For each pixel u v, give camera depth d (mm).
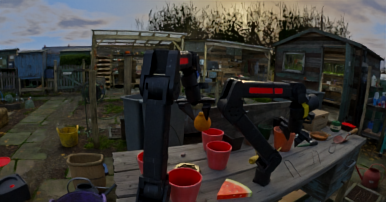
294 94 598
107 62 8402
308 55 4992
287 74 5784
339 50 5945
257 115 1186
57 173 1759
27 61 5396
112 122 3748
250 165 805
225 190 596
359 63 3581
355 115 3799
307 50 5007
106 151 2493
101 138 2913
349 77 3646
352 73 3771
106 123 3654
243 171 762
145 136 446
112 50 8332
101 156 1667
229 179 664
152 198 442
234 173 744
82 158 1665
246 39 14388
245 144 1036
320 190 918
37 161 1884
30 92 6282
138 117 1876
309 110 620
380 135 2383
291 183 649
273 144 1033
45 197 1331
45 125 3127
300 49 5238
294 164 796
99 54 7746
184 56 553
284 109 1295
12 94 5326
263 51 9196
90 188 1359
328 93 6541
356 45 3507
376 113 3369
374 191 1453
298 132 669
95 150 2476
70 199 1137
